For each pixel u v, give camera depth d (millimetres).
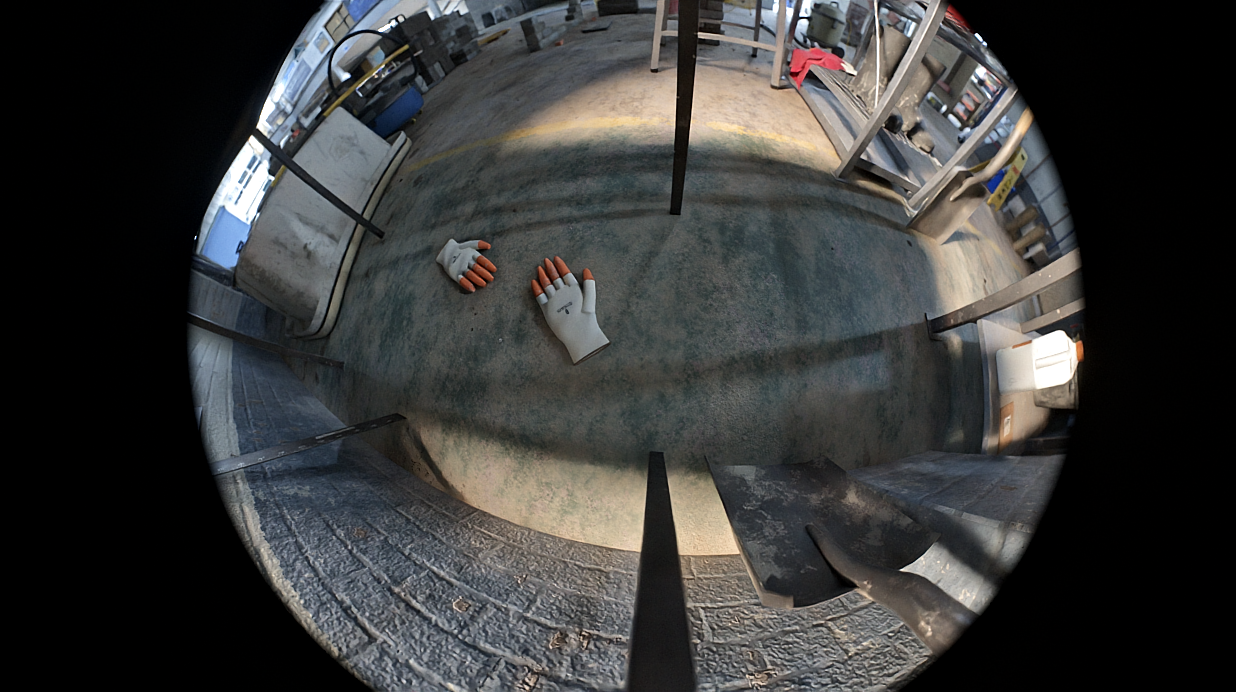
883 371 415
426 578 156
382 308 560
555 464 425
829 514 231
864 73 327
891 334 434
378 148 674
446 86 1176
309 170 341
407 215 664
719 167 588
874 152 545
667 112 680
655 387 453
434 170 724
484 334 505
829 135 562
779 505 274
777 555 183
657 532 148
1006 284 398
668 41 965
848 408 406
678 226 540
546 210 583
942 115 997
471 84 1044
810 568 148
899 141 659
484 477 421
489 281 540
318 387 512
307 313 485
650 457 377
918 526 114
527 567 266
